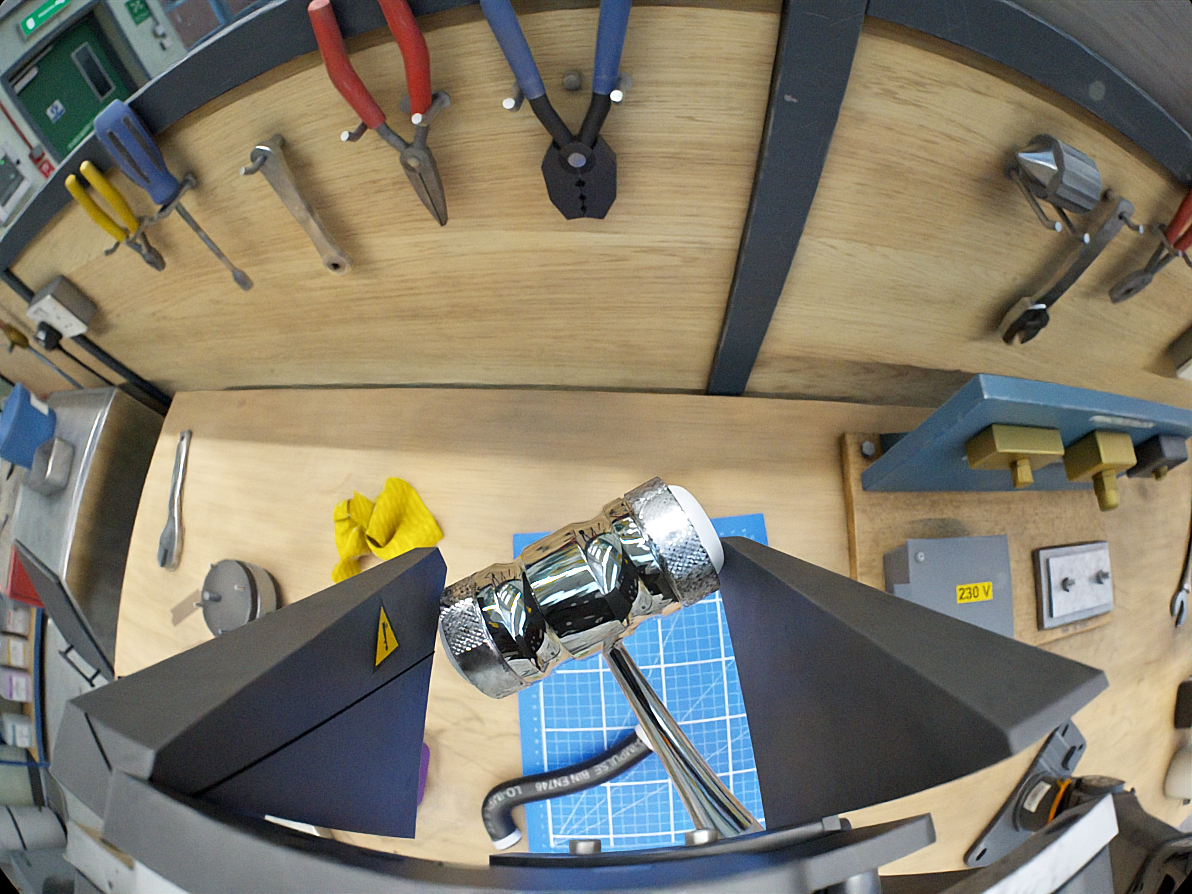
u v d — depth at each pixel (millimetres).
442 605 105
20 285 288
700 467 413
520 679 101
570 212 276
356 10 150
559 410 447
